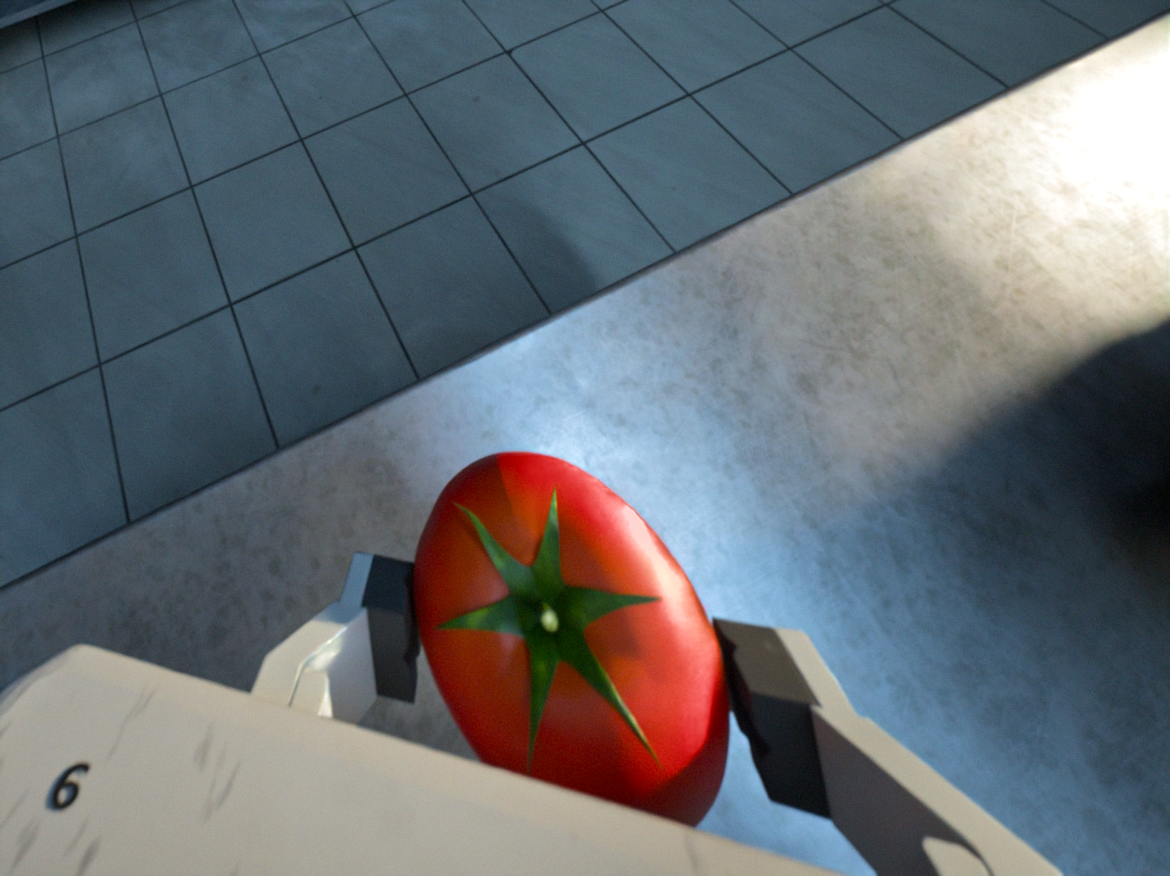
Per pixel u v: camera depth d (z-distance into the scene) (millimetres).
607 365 237
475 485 122
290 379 1040
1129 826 159
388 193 1218
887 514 201
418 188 1215
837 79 1228
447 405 237
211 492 231
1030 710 173
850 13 1315
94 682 96
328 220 1201
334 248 1166
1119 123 265
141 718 89
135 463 998
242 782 78
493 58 1377
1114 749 166
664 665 93
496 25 1430
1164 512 192
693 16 1368
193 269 1180
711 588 196
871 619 187
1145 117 265
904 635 184
